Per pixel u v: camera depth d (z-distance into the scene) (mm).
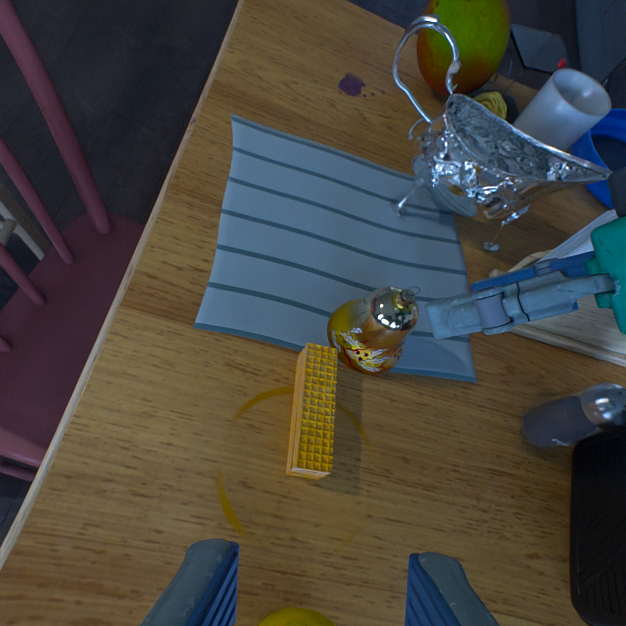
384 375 375
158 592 260
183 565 113
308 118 489
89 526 263
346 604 289
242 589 274
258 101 475
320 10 589
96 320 609
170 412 306
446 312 262
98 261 648
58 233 589
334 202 446
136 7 1607
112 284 639
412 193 450
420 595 114
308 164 457
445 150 411
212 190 403
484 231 501
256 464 309
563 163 420
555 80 513
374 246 437
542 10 2695
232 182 413
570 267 270
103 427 289
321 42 560
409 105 563
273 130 462
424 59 531
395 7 2220
